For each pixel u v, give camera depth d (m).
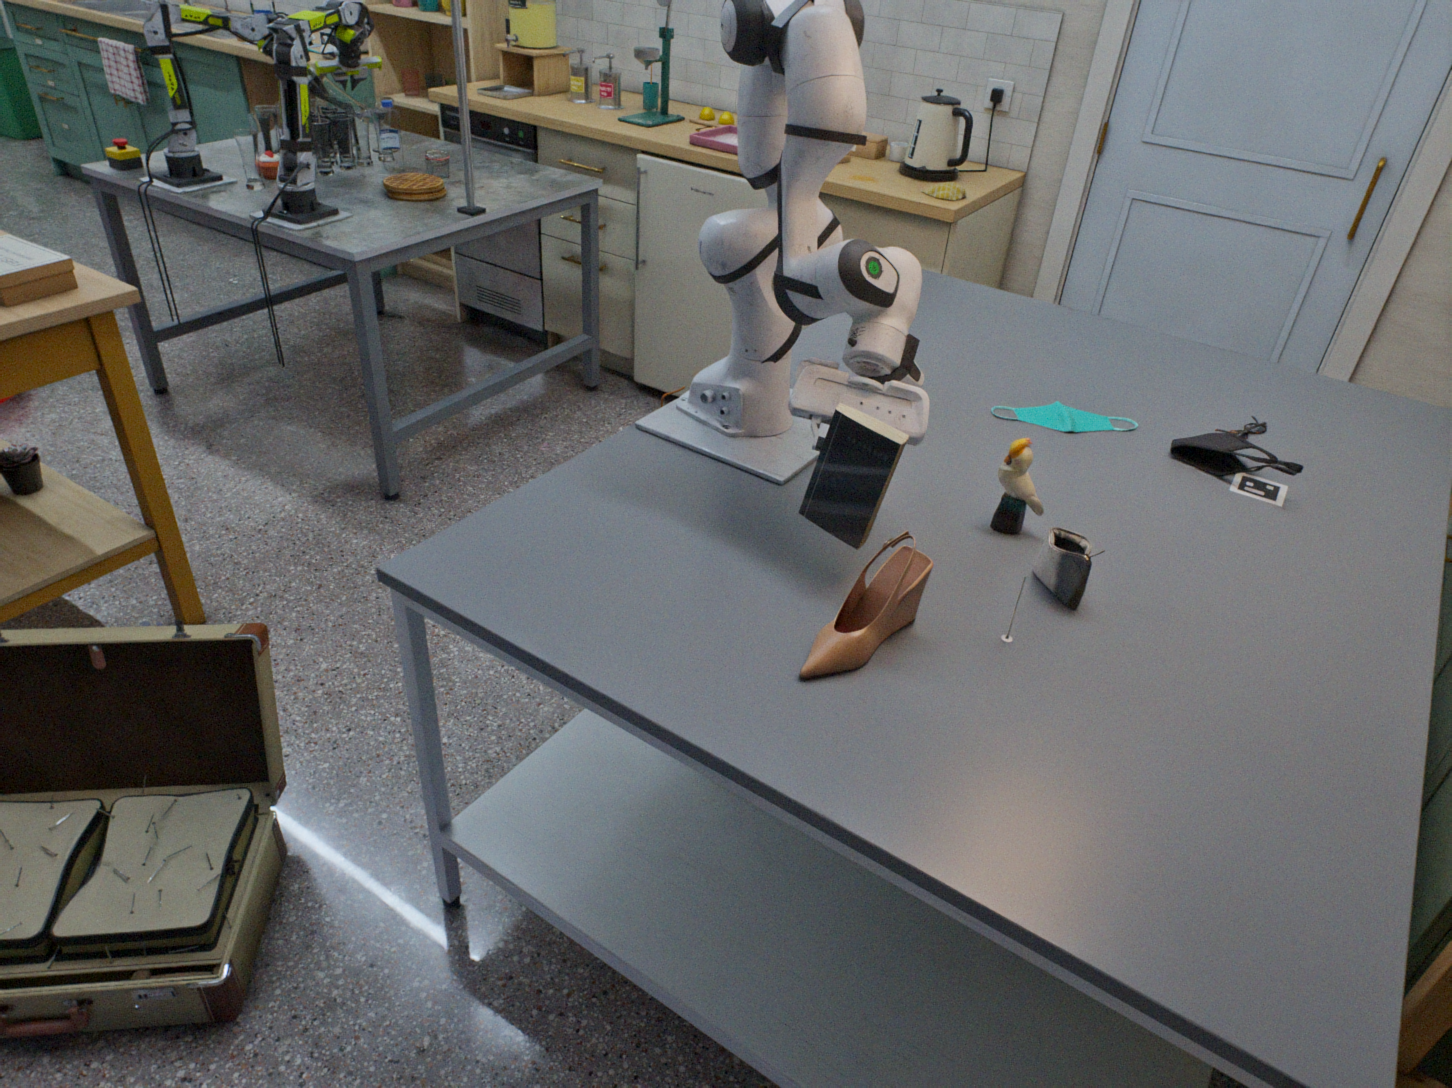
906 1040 1.445
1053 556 1.411
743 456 1.713
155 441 3.149
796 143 1.380
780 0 1.385
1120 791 1.139
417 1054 1.603
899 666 1.296
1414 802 1.157
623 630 1.318
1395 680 1.343
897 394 1.400
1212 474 1.795
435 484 3.051
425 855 1.922
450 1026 1.645
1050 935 0.974
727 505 1.598
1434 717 1.768
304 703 2.238
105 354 2.009
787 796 1.100
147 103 4.666
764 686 1.246
